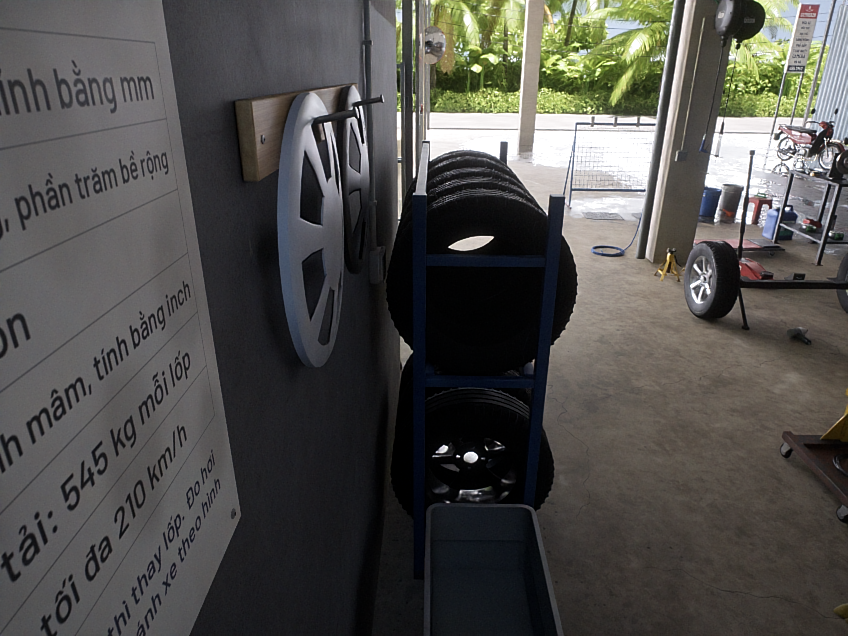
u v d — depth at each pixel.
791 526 2.522
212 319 0.524
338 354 1.238
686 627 2.057
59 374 0.287
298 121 0.692
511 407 2.107
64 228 0.290
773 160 13.416
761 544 2.425
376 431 2.124
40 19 0.269
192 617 0.452
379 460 2.261
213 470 0.495
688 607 2.135
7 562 0.252
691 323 4.576
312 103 0.757
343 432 1.321
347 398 1.378
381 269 1.822
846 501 2.497
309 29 0.912
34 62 0.265
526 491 2.070
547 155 13.703
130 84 0.351
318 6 0.979
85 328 0.309
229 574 0.574
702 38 5.164
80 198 0.303
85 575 0.310
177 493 0.424
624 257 6.195
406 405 2.358
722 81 5.306
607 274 5.668
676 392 3.584
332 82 1.124
